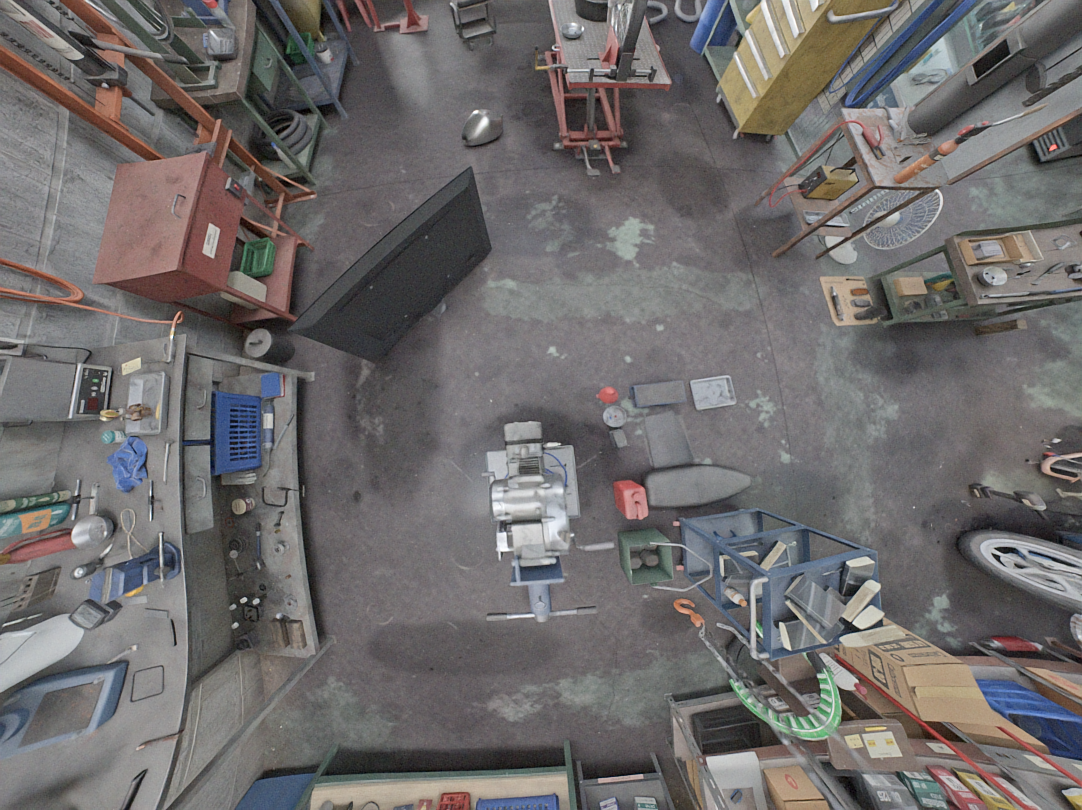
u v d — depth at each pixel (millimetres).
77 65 974
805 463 1762
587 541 1709
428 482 1761
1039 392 1818
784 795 1047
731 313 1906
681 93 2215
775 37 1493
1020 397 1813
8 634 792
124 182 1089
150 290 1140
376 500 1746
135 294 1209
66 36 945
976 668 1453
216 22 1346
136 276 1015
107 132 1014
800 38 1390
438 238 1427
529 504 779
